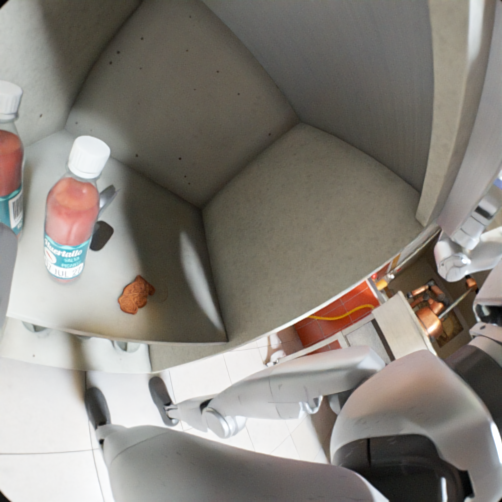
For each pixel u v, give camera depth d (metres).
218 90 0.259
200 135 0.328
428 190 0.106
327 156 0.276
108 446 0.055
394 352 0.586
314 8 0.056
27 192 0.096
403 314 0.629
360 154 0.233
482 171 0.054
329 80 0.148
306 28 0.086
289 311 0.228
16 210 0.060
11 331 0.126
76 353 0.250
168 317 0.212
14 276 0.065
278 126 0.362
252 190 0.372
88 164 0.067
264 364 0.980
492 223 0.876
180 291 0.259
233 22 0.134
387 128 0.137
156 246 0.271
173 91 0.231
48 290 0.094
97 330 0.123
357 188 0.222
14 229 0.064
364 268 0.186
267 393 0.212
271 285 0.261
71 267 0.104
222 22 0.143
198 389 0.567
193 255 0.341
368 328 0.750
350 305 1.393
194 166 0.383
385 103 0.108
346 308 1.406
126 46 0.122
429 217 0.127
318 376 0.181
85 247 0.108
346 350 0.212
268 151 0.393
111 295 0.160
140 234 0.254
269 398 0.207
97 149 0.070
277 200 0.315
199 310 0.266
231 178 0.444
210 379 0.646
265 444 0.529
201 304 0.279
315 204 0.261
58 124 0.145
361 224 0.204
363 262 0.189
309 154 0.305
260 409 0.211
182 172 0.384
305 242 0.251
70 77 0.094
